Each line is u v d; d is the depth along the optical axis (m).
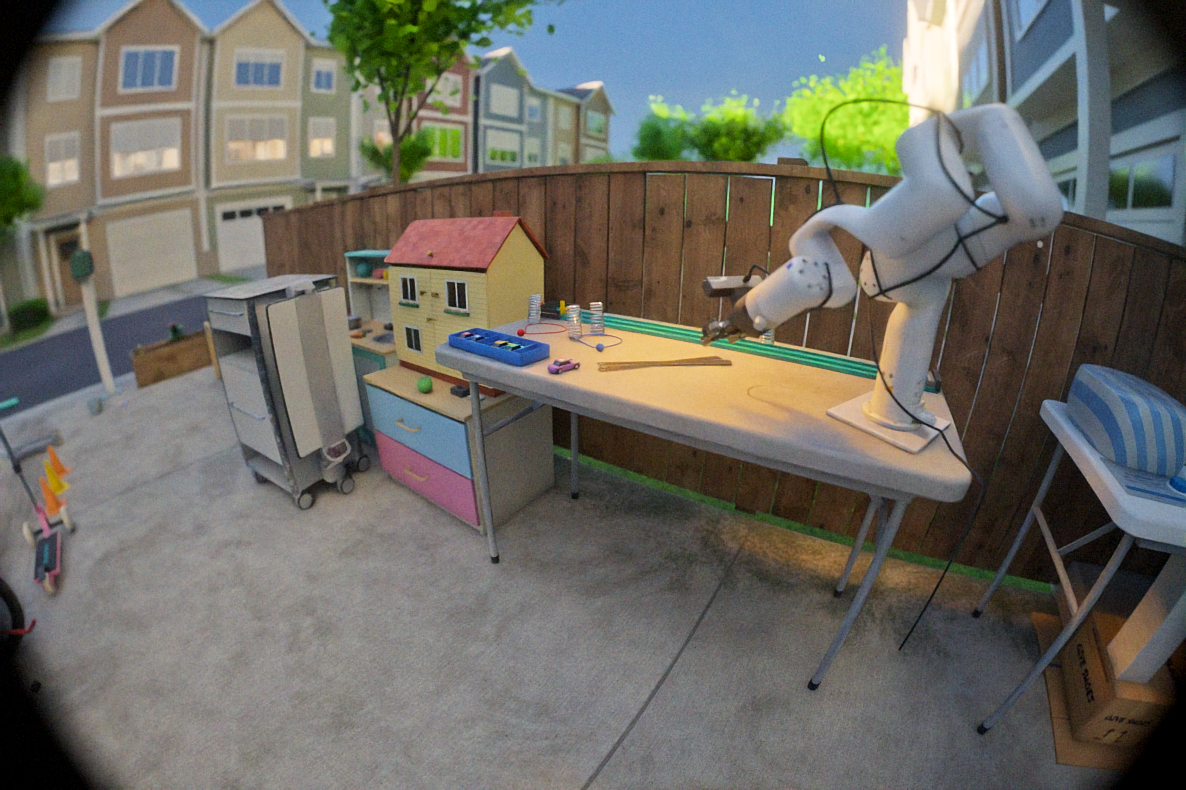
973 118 0.395
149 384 2.628
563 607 1.241
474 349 1.087
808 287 0.620
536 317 1.362
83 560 0.945
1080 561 0.944
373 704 0.851
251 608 1.041
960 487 0.560
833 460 0.666
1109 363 0.813
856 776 0.667
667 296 1.585
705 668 1.028
